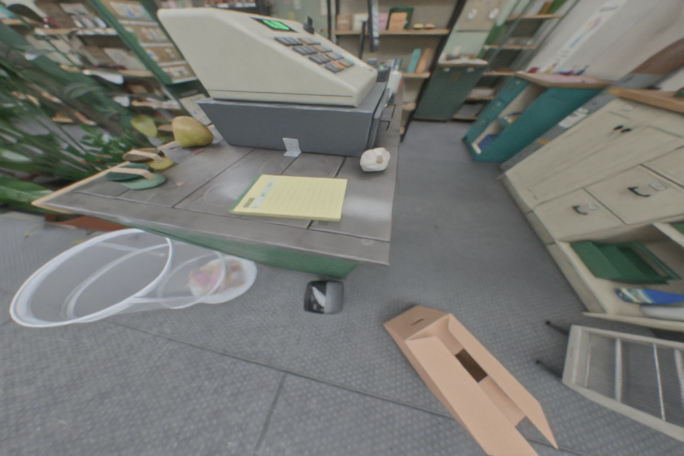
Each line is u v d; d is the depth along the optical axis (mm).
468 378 475
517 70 2180
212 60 248
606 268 885
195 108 2140
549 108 1397
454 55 2308
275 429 623
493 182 1715
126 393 686
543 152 1340
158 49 1618
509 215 1391
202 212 252
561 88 1265
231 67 253
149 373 728
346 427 626
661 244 874
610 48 1349
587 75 1456
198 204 260
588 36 1540
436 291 970
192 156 368
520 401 453
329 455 584
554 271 1054
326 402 670
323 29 2431
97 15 1465
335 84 248
